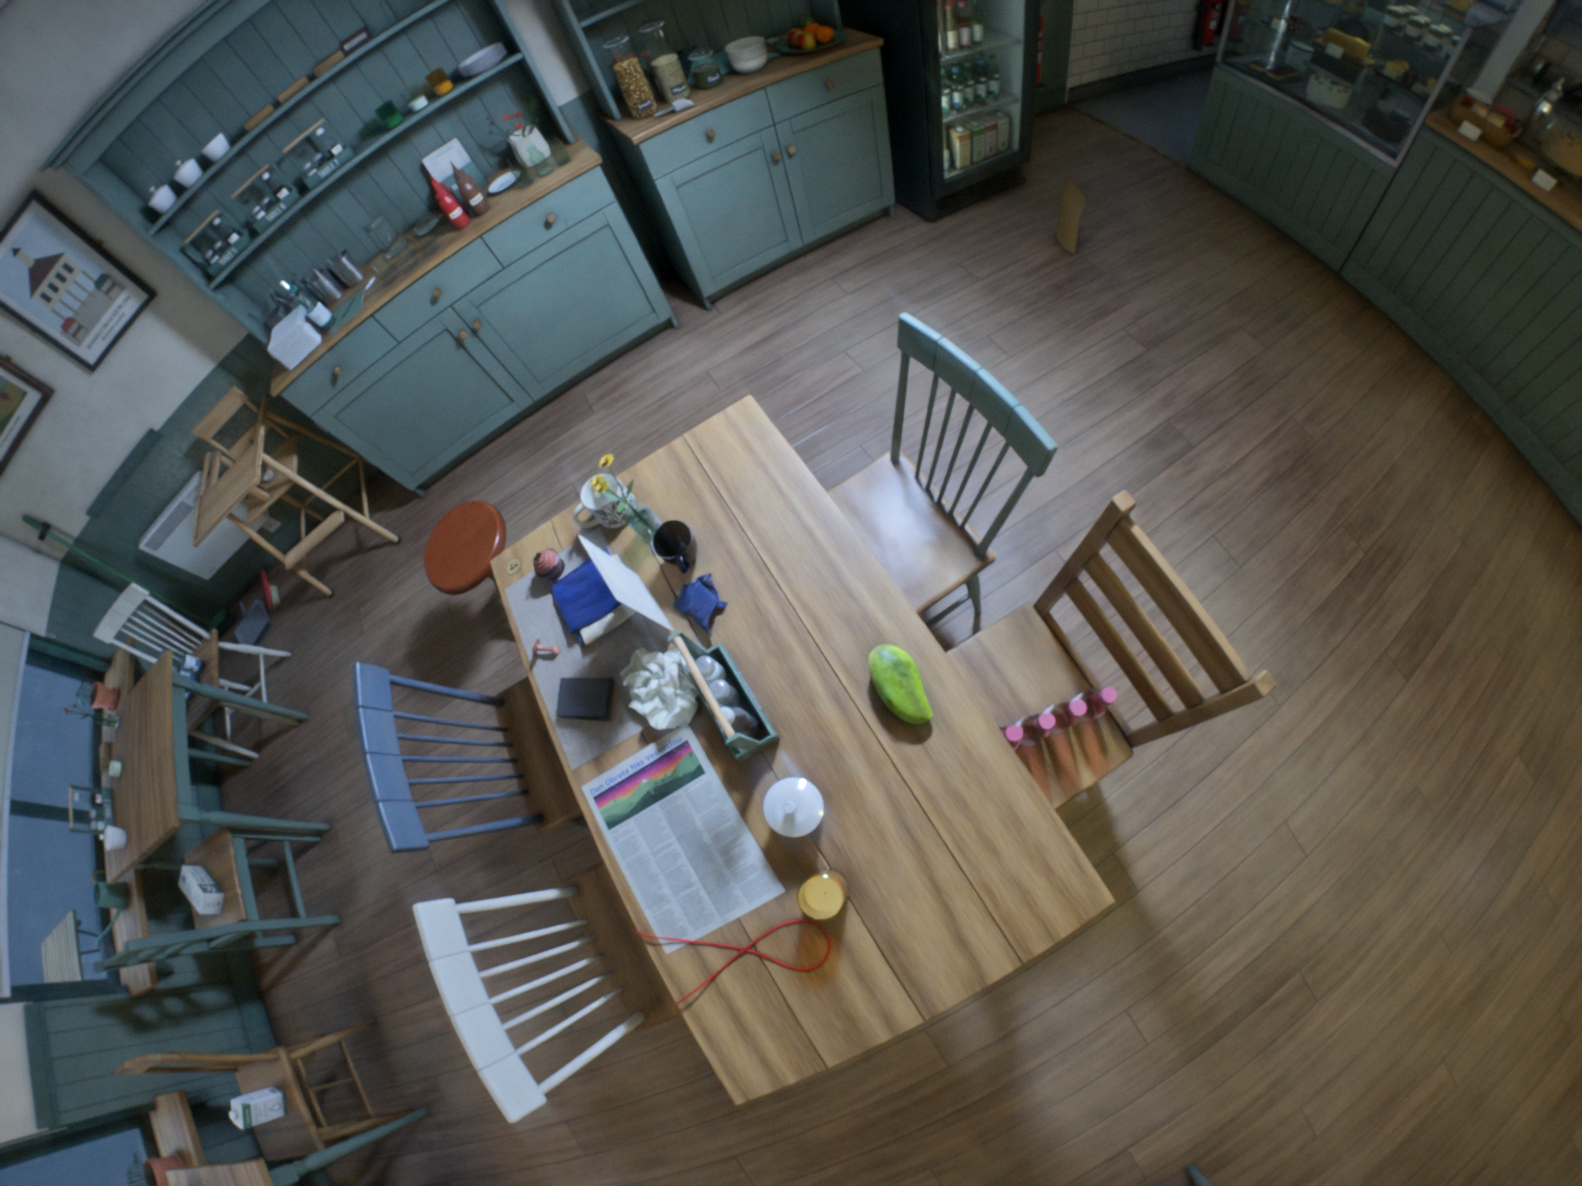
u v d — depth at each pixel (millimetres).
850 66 1720
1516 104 1122
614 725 1021
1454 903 946
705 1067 1342
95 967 895
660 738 995
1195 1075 1029
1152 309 1981
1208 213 2132
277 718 2018
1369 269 1682
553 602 1150
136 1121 862
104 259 1106
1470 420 1453
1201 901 1232
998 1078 1176
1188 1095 1009
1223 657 732
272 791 2025
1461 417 1471
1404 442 1519
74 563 1735
